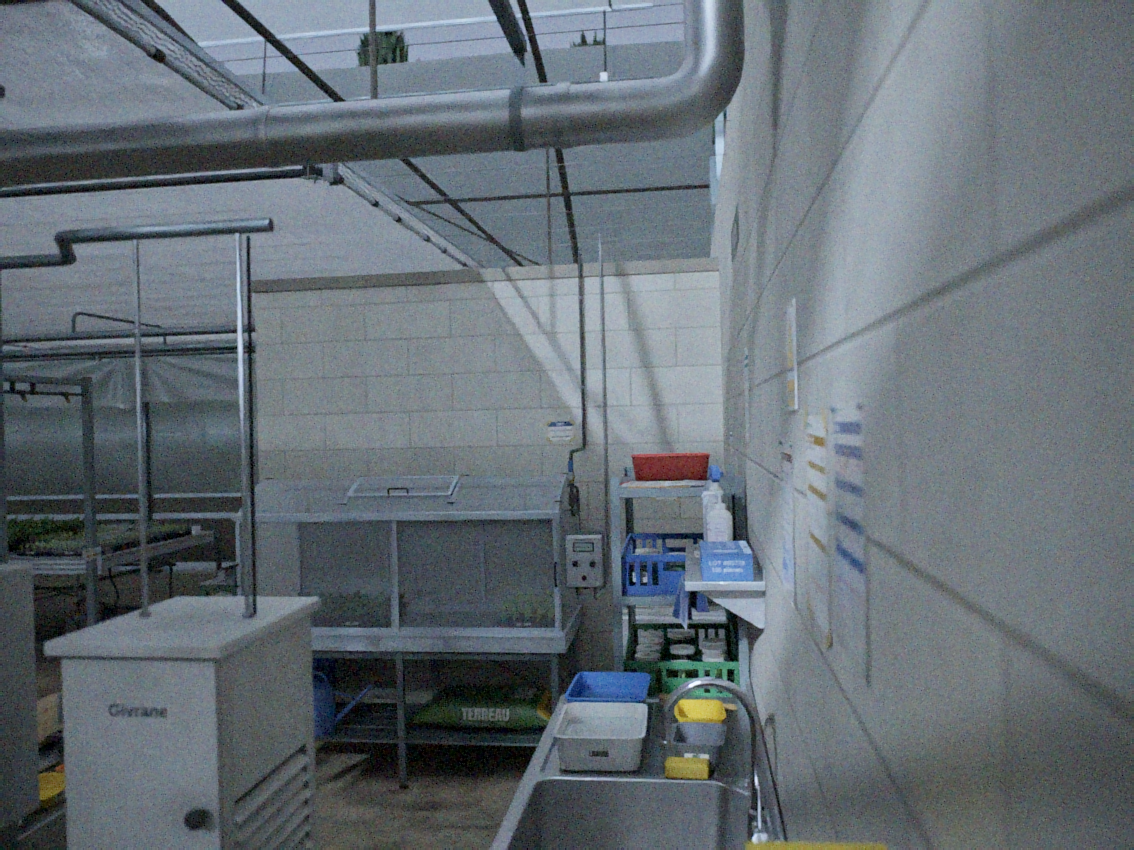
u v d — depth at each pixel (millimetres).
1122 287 374
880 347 855
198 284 6188
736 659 3299
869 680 948
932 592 688
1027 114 473
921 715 730
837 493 1122
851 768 1071
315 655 4671
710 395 5097
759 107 2124
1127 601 377
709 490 2736
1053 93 439
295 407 5422
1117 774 388
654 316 5136
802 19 1334
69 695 1202
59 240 1356
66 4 2052
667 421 5130
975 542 580
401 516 4536
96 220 4279
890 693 846
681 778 2329
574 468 5201
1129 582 374
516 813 2154
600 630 5186
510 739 4610
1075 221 418
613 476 5172
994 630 547
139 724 1189
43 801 2337
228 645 1177
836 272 1095
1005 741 531
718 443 5092
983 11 537
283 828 1358
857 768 1031
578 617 4985
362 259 5426
